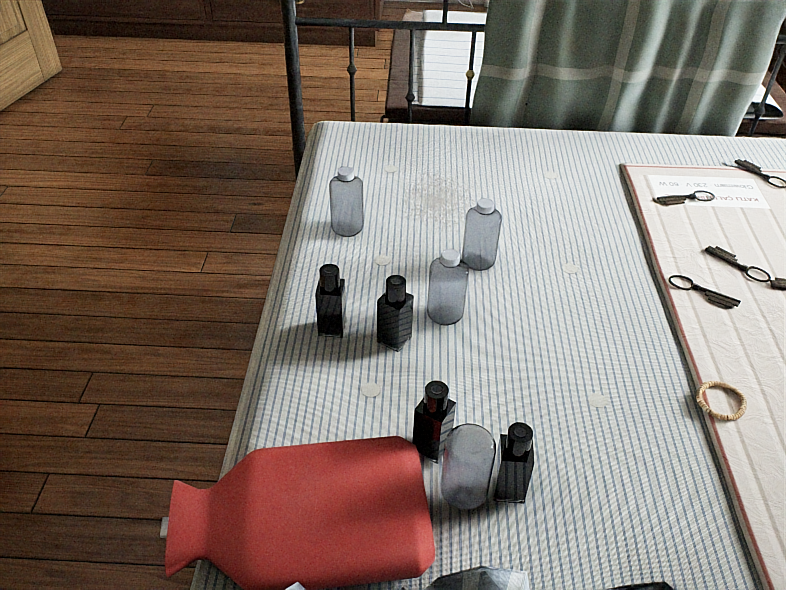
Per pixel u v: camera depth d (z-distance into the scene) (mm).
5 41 2698
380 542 827
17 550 1448
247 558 811
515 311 1189
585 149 1576
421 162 1522
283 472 890
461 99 1848
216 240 2197
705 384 1063
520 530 899
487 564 864
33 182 2406
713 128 1660
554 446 993
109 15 3187
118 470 1590
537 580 850
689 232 1352
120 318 1940
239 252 2158
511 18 1508
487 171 1502
